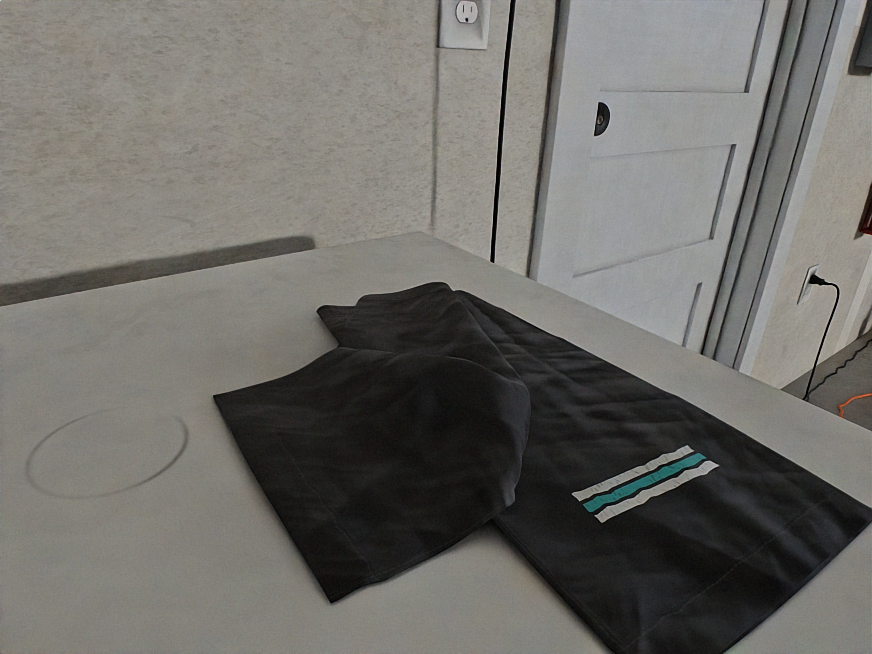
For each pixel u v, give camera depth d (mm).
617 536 246
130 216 580
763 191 1509
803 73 1366
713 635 204
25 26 472
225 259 658
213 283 482
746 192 1534
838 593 224
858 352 2353
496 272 533
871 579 230
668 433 314
